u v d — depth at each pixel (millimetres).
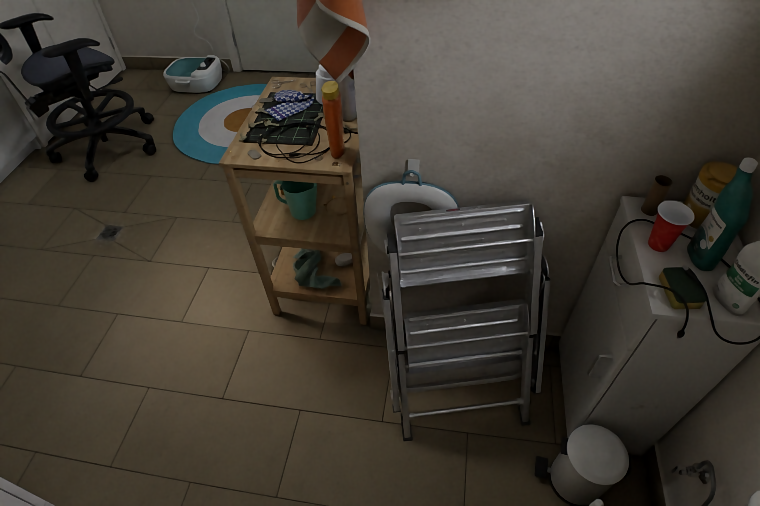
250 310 2049
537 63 1068
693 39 975
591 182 1283
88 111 2674
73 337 1980
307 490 1557
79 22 3085
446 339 1529
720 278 1037
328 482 1573
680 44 986
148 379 1842
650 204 1210
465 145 1259
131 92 3339
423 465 1601
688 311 1008
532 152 1243
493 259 1434
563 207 1361
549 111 1150
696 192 1142
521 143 1228
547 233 1445
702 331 1057
